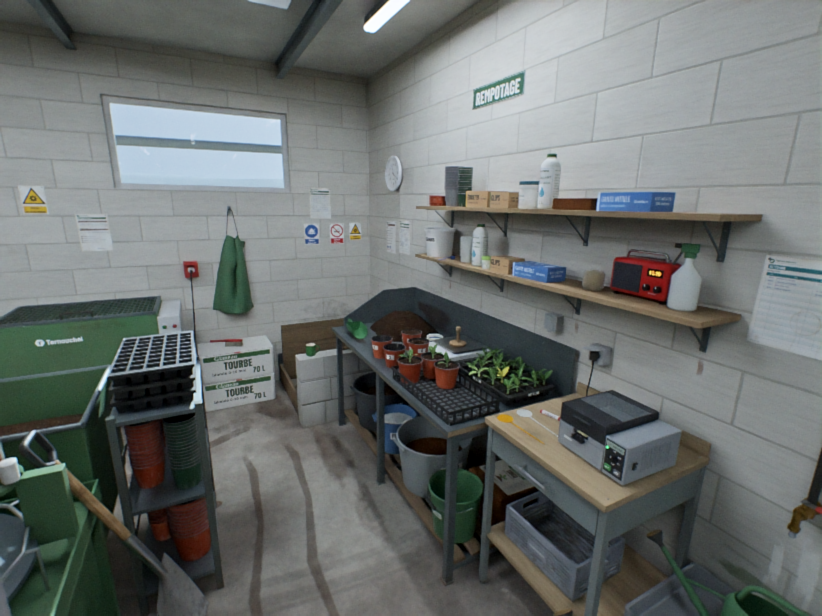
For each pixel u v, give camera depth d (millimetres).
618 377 1921
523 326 2457
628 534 1958
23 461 1533
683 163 1576
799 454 1351
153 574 1951
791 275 1322
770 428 1414
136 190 3446
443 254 2878
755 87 1356
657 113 1643
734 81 1406
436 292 3322
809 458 1329
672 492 1515
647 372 1791
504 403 2081
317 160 4051
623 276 1704
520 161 2342
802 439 1340
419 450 2641
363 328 3166
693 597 1437
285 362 4326
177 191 3579
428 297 3377
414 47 3243
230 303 3872
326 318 4454
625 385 1892
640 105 1701
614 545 1714
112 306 3216
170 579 1768
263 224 3956
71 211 3285
